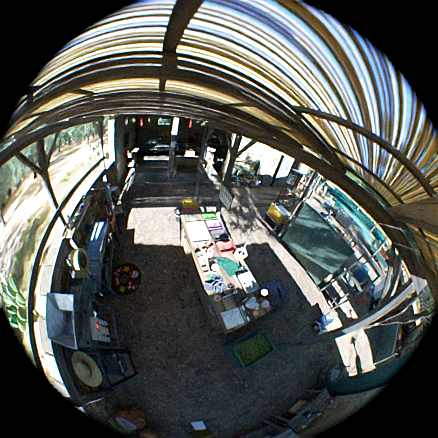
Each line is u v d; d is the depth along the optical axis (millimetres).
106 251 1996
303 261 3144
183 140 8833
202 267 1668
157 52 115
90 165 4470
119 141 3633
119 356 760
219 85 257
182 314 1836
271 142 1368
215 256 1892
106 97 388
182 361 1211
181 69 187
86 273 1006
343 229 6066
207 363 1263
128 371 696
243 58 172
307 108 332
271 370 1189
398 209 268
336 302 2176
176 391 738
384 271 3861
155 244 2763
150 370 924
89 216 1940
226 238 2144
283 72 179
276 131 1109
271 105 346
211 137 6547
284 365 1244
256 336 1310
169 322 1669
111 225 2091
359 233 6735
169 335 1501
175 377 953
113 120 2543
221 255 1929
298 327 1876
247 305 1415
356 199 664
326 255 2515
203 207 4226
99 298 1476
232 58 182
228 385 966
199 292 2000
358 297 2445
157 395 568
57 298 418
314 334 1712
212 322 1658
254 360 1094
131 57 93
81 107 309
